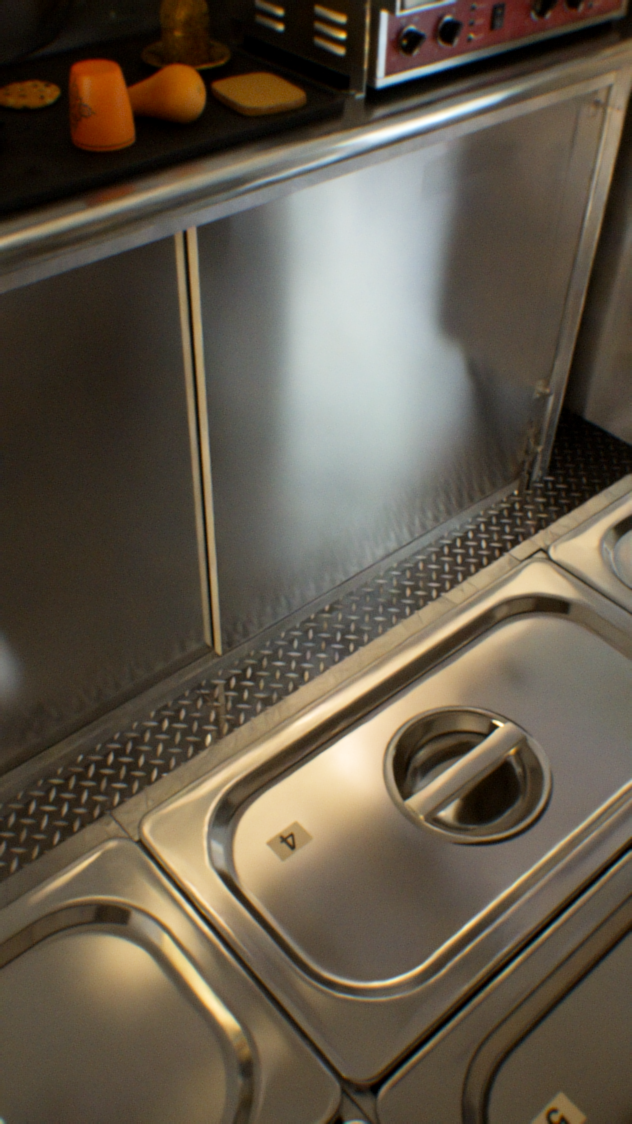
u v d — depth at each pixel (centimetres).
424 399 183.6
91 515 147.4
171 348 140.7
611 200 192.1
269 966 48.4
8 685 154.6
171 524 159.8
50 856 53.1
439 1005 47.3
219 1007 47.3
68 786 167.0
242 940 49.3
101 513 148.5
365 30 137.3
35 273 117.6
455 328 178.4
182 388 146.0
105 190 118.5
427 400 184.4
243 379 150.1
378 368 170.0
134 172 121.5
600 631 65.4
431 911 51.5
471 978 48.2
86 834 54.0
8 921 49.8
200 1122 44.2
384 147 138.8
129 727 175.8
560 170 174.3
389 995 47.6
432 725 60.5
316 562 188.3
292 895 51.9
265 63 147.6
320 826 54.8
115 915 50.5
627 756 58.6
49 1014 47.3
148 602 166.1
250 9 152.2
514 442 213.6
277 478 167.7
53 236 112.4
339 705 59.8
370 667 61.9
